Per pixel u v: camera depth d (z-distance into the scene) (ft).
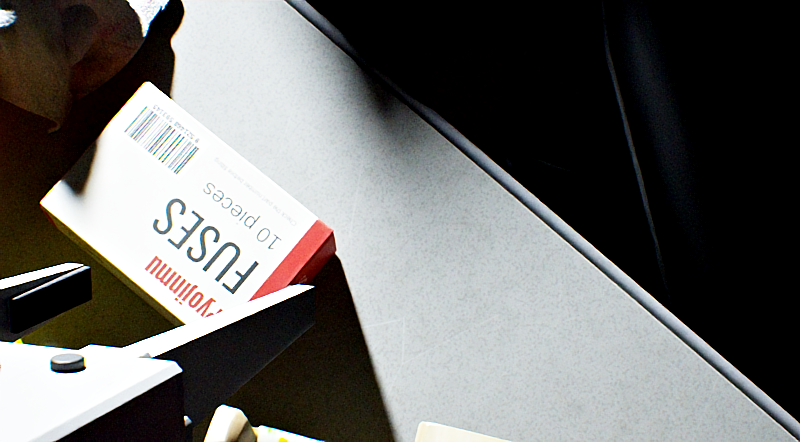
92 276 2.544
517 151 4.955
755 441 2.476
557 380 2.500
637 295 2.527
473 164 2.570
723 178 3.610
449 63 5.200
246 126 2.588
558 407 2.491
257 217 2.472
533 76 5.186
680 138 3.651
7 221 2.564
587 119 5.155
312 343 2.517
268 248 2.462
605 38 3.778
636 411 2.488
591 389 2.496
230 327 1.411
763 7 3.668
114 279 2.543
